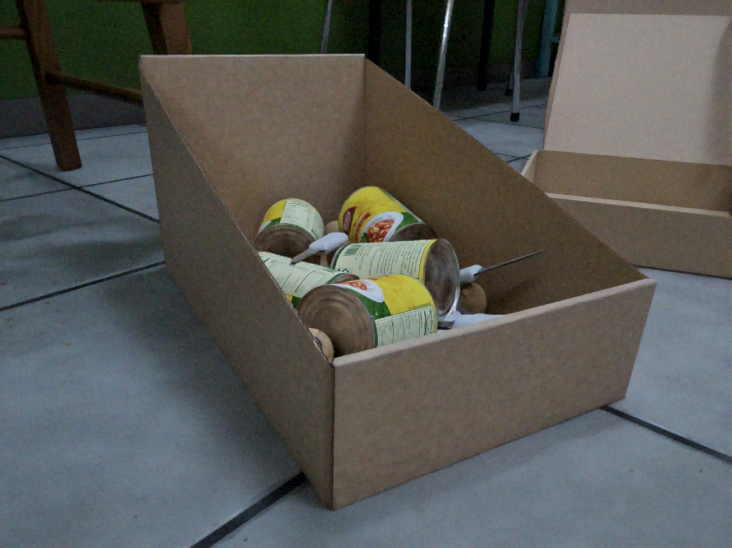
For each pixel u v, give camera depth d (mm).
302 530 366
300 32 1973
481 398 411
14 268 720
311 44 2020
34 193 1009
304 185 777
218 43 1765
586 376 462
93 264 737
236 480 404
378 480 390
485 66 2530
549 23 3055
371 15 1990
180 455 425
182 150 524
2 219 883
